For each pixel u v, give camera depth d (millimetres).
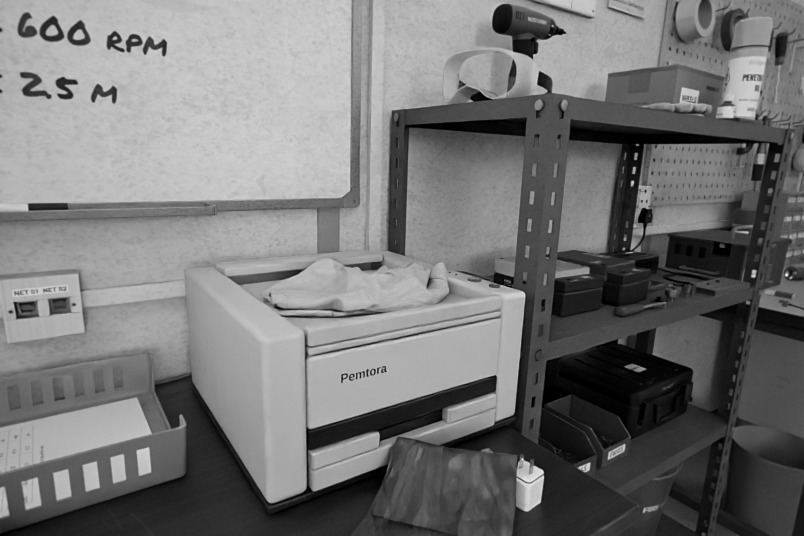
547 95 654
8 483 472
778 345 1824
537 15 967
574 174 1313
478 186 1130
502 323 653
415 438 598
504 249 1220
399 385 572
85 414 690
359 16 867
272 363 476
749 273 1192
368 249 980
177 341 825
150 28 702
